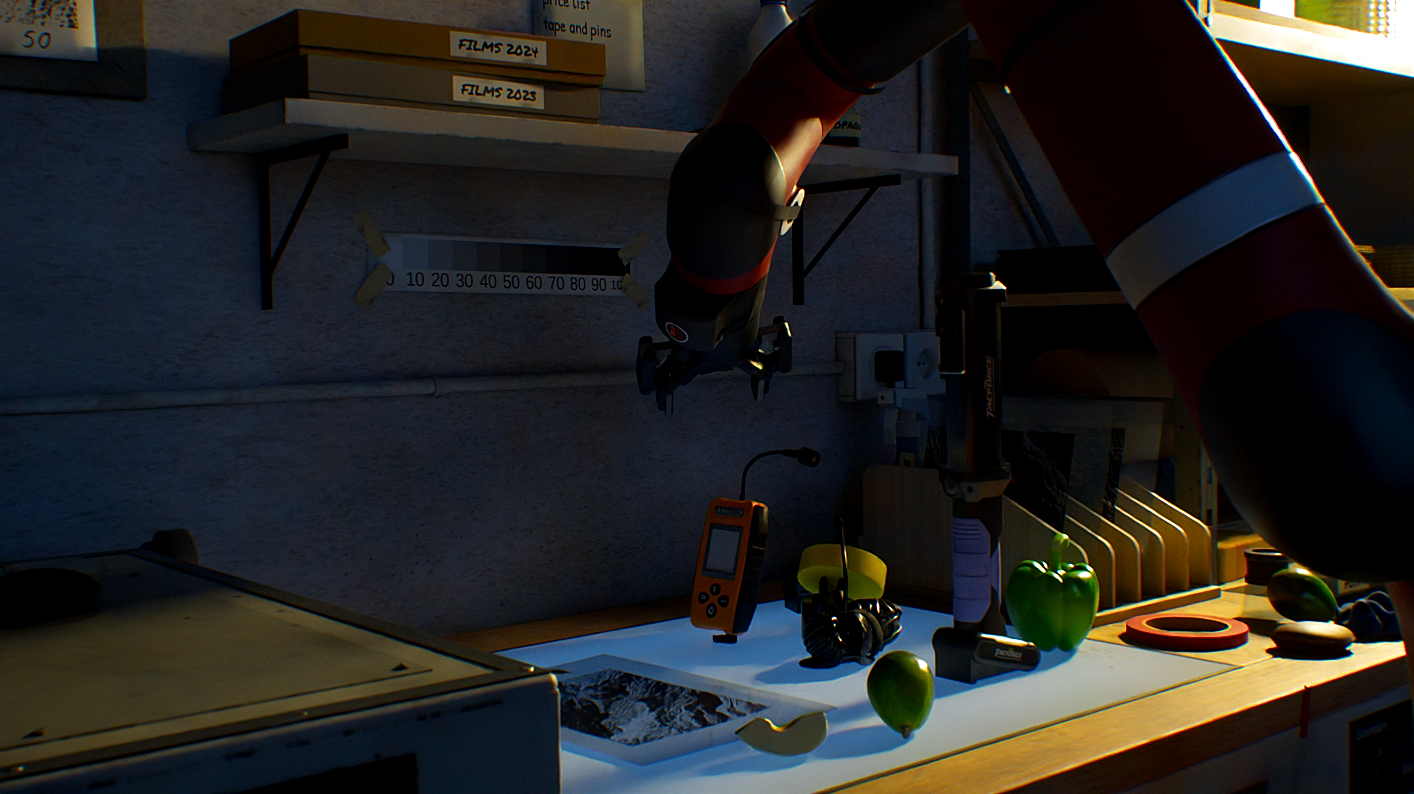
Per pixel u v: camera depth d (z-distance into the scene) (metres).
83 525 1.320
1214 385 0.729
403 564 1.525
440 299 1.548
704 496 1.782
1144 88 0.736
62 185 1.305
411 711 0.721
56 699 0.733
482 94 1.356
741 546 1.466
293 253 1.443
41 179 1.293
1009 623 1.512
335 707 0.708
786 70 1.203
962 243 2.004
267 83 1.295
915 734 1.115
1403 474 0.691
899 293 1.996
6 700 0.733
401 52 1.306
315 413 1.460
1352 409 0.694
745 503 1.478
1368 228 2.520
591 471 1.675
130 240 1.343
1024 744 1.083
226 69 1.398
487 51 1.357
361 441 1.492
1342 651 1.361
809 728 1.063
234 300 1.406
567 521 1.655
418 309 1.531
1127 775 1.071
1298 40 1.876
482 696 0.747
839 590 1.402
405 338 1.522
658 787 0.999
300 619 0.930
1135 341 2.348
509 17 1.597
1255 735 1.183
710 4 1.777
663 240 1.736
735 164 1.138
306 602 0.981
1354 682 1.286
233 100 1.347
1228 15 1.771
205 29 1.384
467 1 1.563
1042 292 1.972
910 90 2.005
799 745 1.057
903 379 1.944
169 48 1.363
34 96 1.289
